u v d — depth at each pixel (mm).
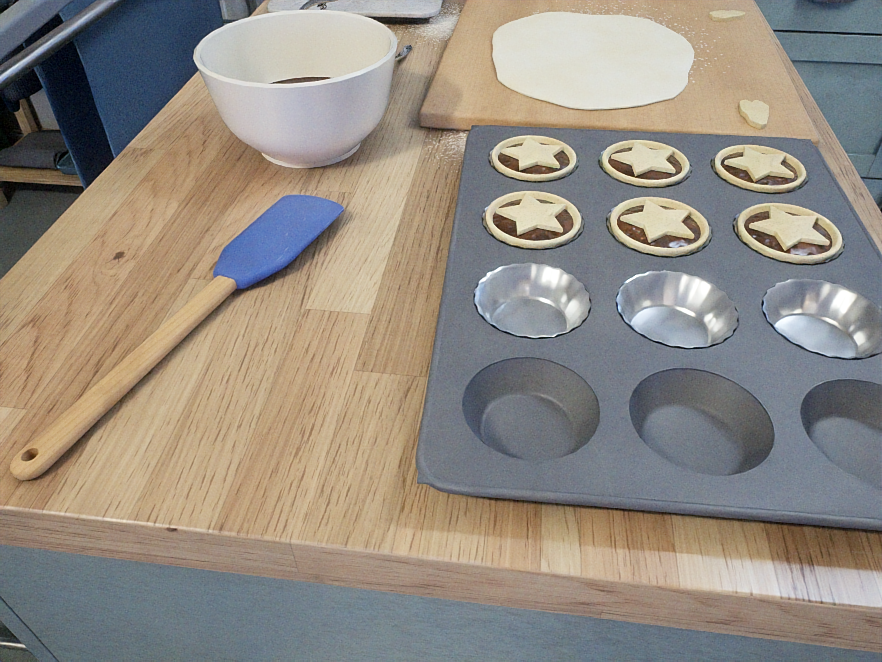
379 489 339
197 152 586
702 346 381
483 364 373
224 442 361
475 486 315
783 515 304
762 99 616
